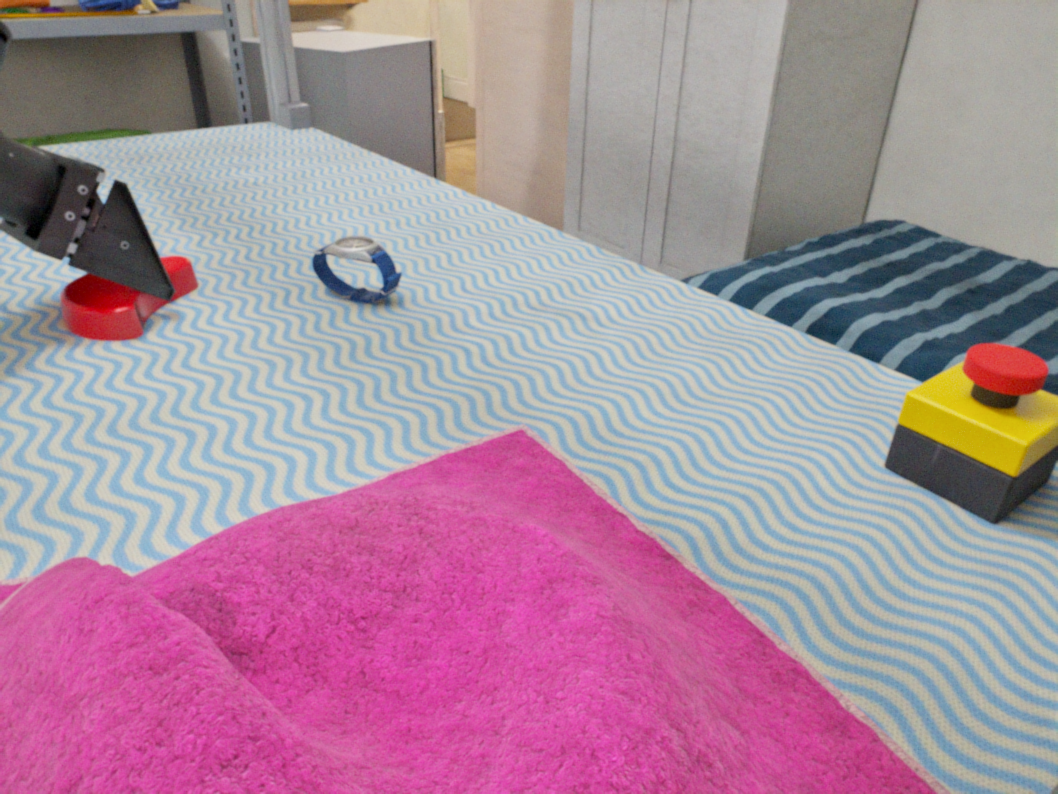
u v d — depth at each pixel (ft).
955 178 6.840
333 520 1.128
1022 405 1.431
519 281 2.364
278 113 4.171
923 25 6.672
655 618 1.080
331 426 1.641
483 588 1.052
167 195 3.049
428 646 1.011
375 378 1.824
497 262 2.499
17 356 1.876
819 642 1.161
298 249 2.560
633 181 7.262
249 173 3.357
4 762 0.843
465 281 2.354
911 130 7.009
